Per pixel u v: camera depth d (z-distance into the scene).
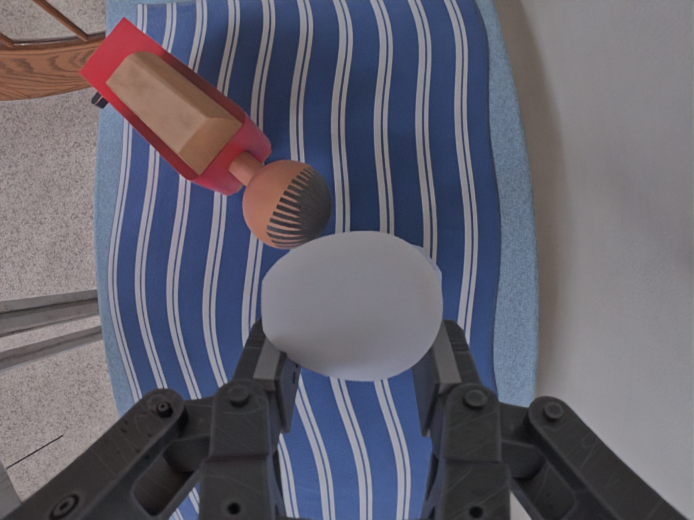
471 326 0.245
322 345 0.086
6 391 1.201
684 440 0.161
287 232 0.184
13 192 1.173
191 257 0.251
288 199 0.177
